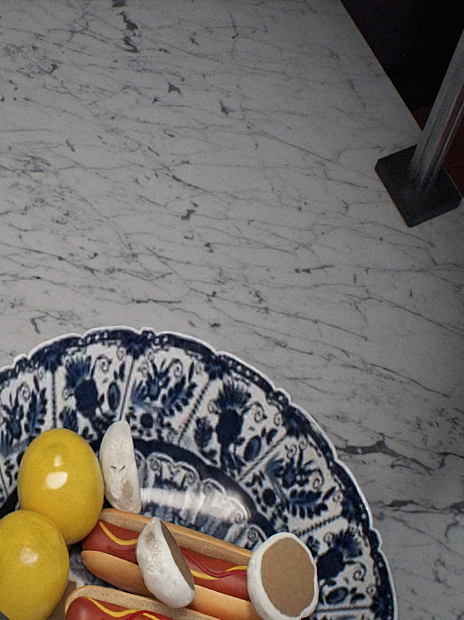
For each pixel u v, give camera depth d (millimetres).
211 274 1004
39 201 1028
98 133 1069
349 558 822
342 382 962
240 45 1134
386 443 937
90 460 817
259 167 1063
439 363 977
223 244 1020
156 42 1128
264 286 1002
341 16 1164
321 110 1102
